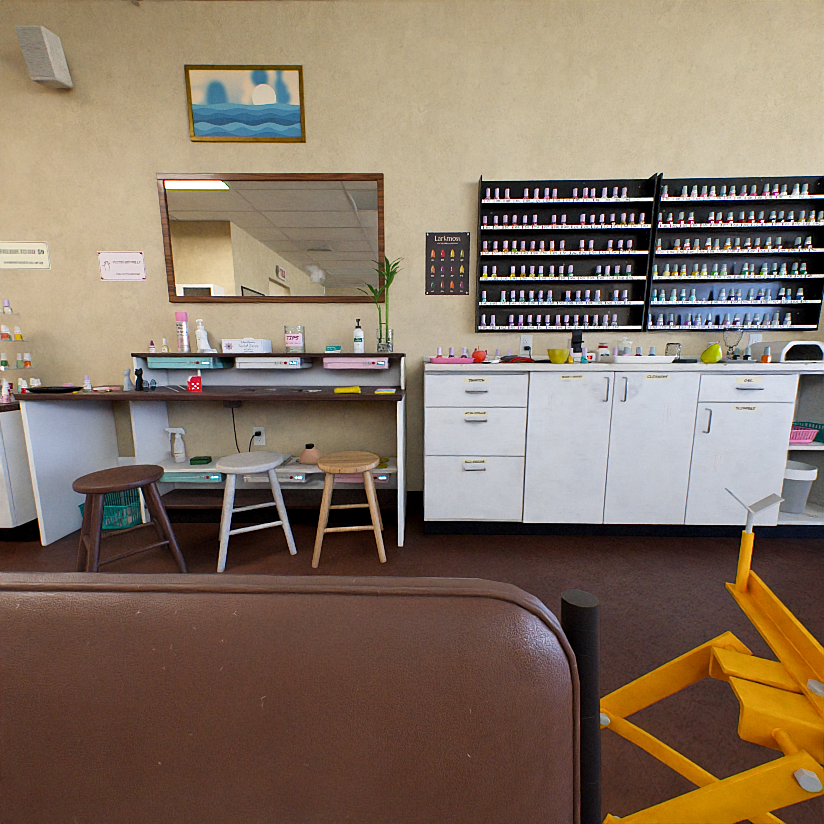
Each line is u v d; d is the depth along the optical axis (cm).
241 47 192.7
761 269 201.4
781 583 153.1
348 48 192.0
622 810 77.2
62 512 190.9
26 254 209.1
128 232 206.8
